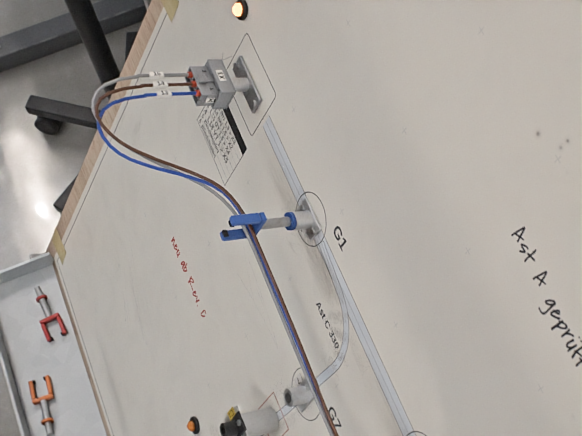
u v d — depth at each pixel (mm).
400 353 757
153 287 1107
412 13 709
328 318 832
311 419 868
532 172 631
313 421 866
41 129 2102
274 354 909
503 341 666
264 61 875
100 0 2255
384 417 782
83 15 1680
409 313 744
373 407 792
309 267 848
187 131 1006
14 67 2196
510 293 656
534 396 648
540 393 643
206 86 867
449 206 697
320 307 840
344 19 775
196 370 1040
